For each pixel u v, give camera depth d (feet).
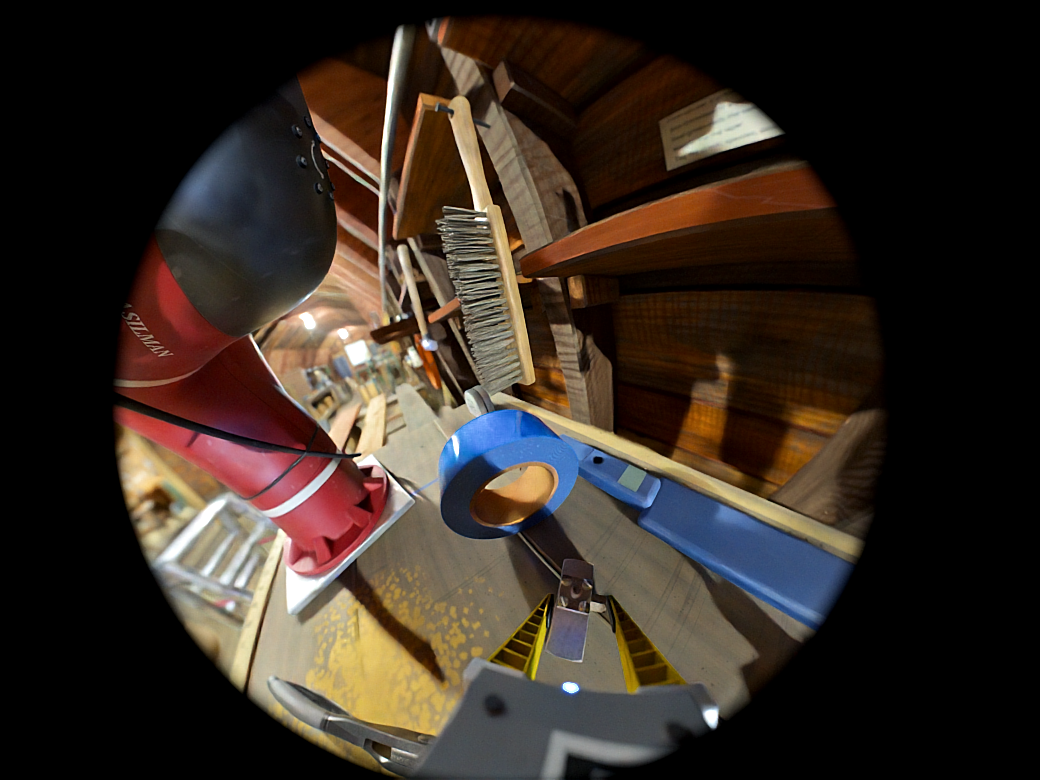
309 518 0.485
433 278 1.469
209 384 0.253
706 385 0.709
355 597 0.410
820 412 0.291
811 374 0.293
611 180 0.491
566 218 0.565
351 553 0.521
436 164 0.566
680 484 0.485
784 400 0.410
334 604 0.375
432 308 2.683
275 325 6.519
